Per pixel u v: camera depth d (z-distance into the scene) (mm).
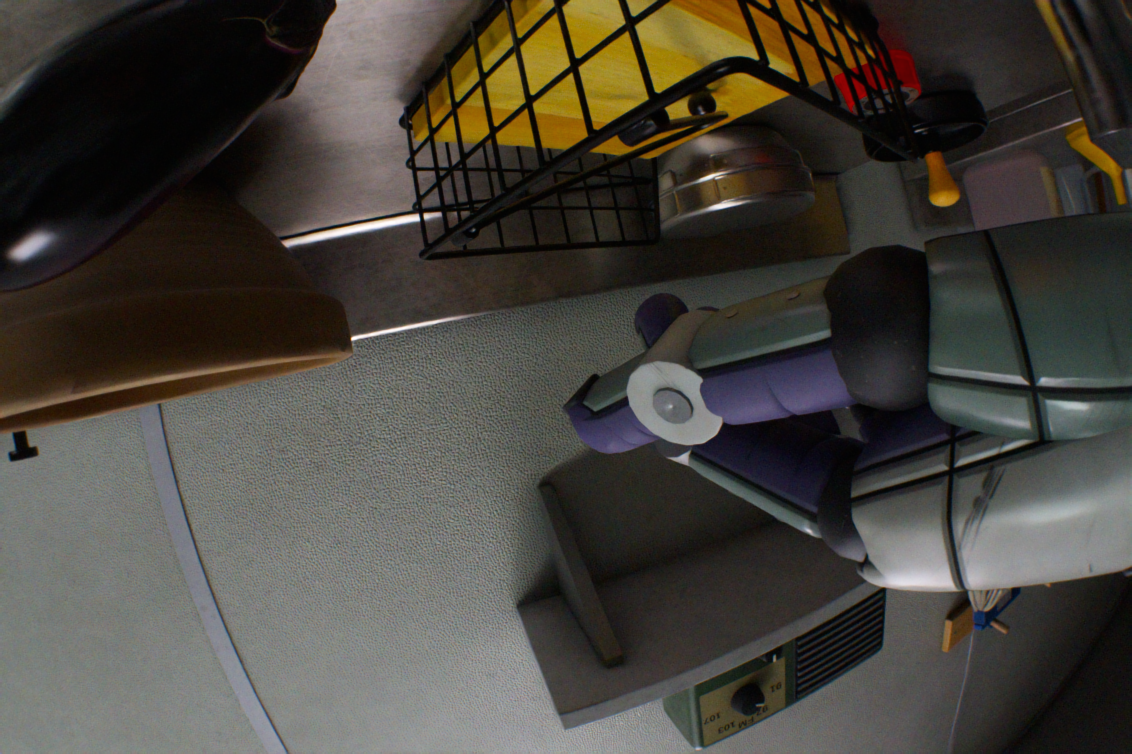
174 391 367
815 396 63
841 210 633
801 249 574
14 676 340
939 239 51
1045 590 821
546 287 500
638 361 88
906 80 246
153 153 94
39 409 251
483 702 504
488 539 513
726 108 276
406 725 482
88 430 409
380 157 314
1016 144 460
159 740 400
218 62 100
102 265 162
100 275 159
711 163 359
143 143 90
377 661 479
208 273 198
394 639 485
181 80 92
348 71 204
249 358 197
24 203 68
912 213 673
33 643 360
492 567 513
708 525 572
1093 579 941
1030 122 420
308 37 128
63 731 354
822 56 126
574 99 239
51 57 66
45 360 132
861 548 62
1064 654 910
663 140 251
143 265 174
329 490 476
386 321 464
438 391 505
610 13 166
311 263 448
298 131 245
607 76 219
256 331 202
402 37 189
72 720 363
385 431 492
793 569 458
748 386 69
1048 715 870
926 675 690
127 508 418
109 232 96
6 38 82
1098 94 60
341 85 214
